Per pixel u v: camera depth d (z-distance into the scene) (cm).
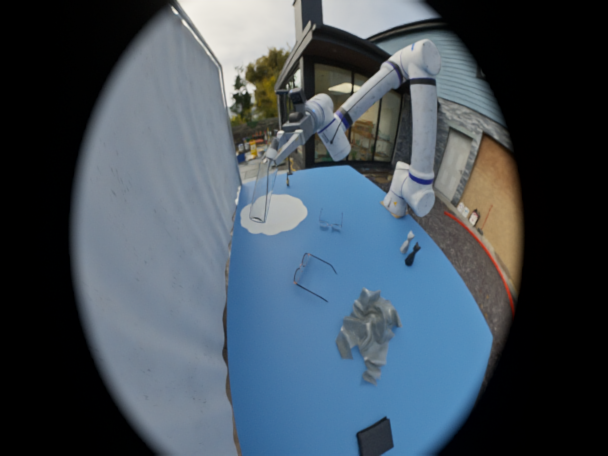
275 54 1239.9
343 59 163.3
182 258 25.2
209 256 40.6
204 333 26.0
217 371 23.8
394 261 51.6
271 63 1379.8
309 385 26.6
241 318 40.4
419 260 49.4
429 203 46.4
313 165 321.7
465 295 28.2
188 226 30.0
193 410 10.2
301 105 31.6
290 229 69.9
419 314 33.3
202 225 39.6
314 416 20.4
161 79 11.3
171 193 22.9
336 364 29.9
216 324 33.9
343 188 99.4
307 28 98.3
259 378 27.9
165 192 20.5
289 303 44.3
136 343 6.5
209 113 46.9
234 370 28.6
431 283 39.8
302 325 39.0
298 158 372.4
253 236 68.0
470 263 99.6
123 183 8.3
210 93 45.6
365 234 64.6
